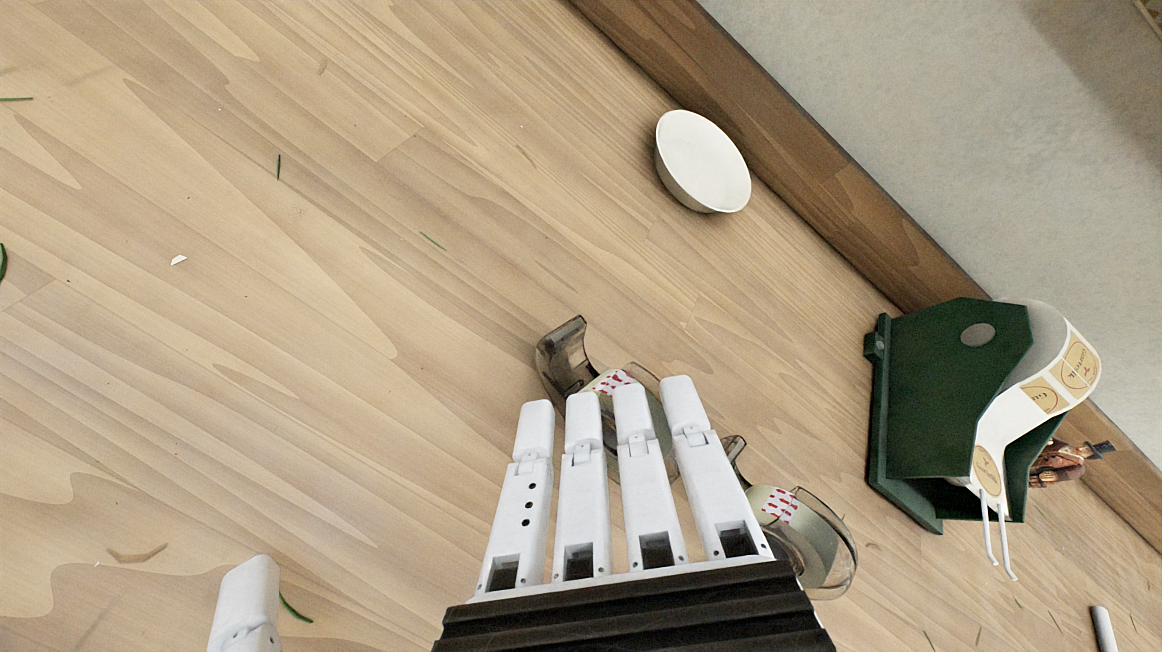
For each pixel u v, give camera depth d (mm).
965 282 426
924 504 355
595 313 279
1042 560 437
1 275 155
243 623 113
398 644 172
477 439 215
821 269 434
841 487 331
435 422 209
